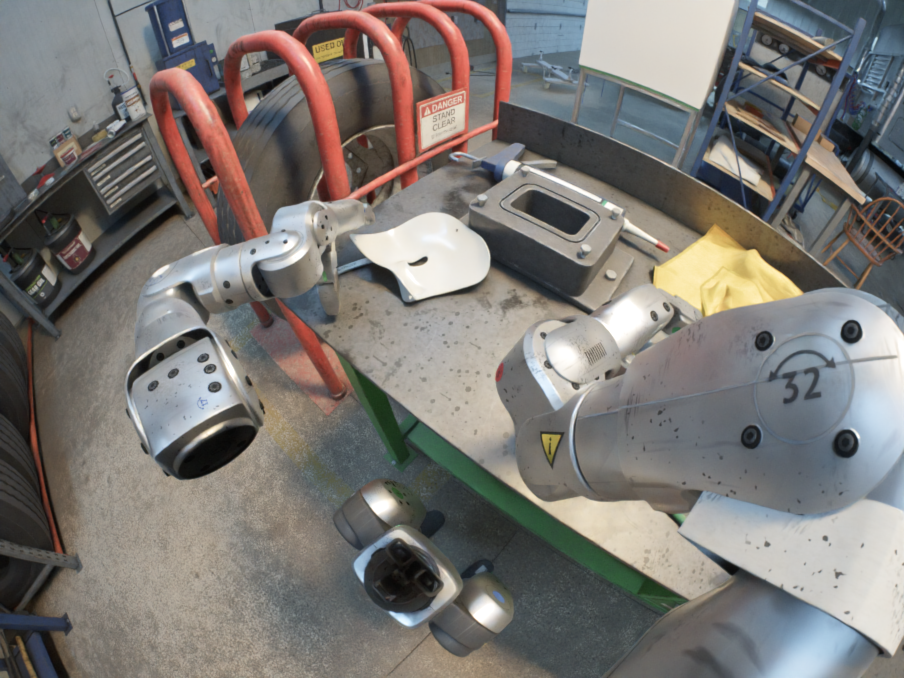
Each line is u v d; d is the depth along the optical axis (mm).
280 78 2320
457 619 392
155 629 738
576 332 201
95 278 1830
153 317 198
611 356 203
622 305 228
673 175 544
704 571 268
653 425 103
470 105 3145
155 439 126
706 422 83
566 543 899
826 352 53
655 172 566
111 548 881
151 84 497
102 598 740
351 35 959
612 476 126
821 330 57
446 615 394
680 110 3898
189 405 141
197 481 1122
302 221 302
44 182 1129
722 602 56
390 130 1091
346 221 388
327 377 1214
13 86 653
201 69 1547
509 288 480
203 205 966
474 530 1094
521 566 1020
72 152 1174
